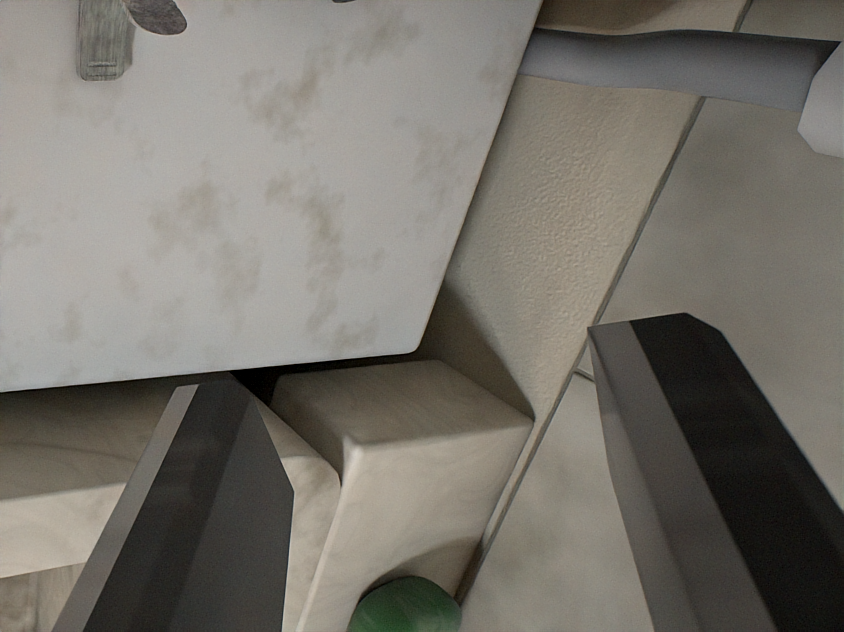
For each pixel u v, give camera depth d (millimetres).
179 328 257
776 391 228
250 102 225
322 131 239
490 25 242
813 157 216
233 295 259
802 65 173
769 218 227
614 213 278
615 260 279
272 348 277
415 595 313
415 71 240
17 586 594
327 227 259
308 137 238
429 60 240
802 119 169
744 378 53
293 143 237
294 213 251
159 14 165
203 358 268
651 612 60
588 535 289
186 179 230
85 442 262
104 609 57
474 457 306
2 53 193
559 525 300
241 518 72
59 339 242
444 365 350
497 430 303
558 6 293
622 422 53
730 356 55
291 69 224
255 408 81
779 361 227
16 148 206
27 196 214
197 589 60
